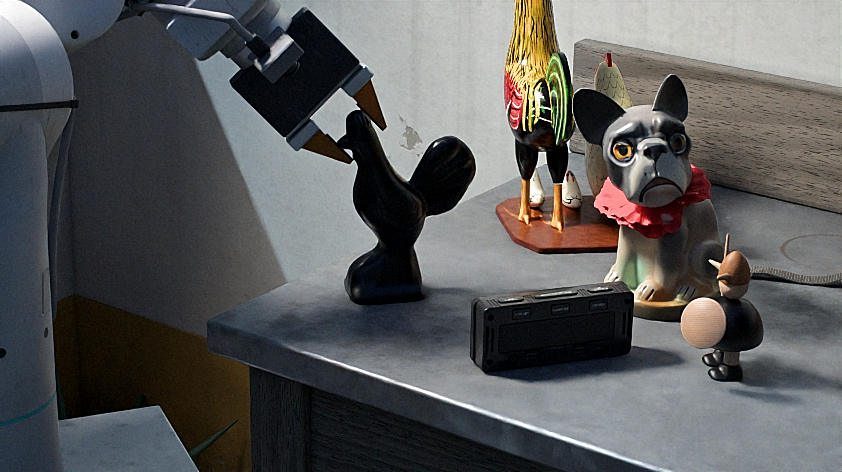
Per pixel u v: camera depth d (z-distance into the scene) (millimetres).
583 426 1391
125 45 2399
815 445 1369
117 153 2464
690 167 1549
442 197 1603
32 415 1444
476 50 2074
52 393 1469
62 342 2591
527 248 1730
